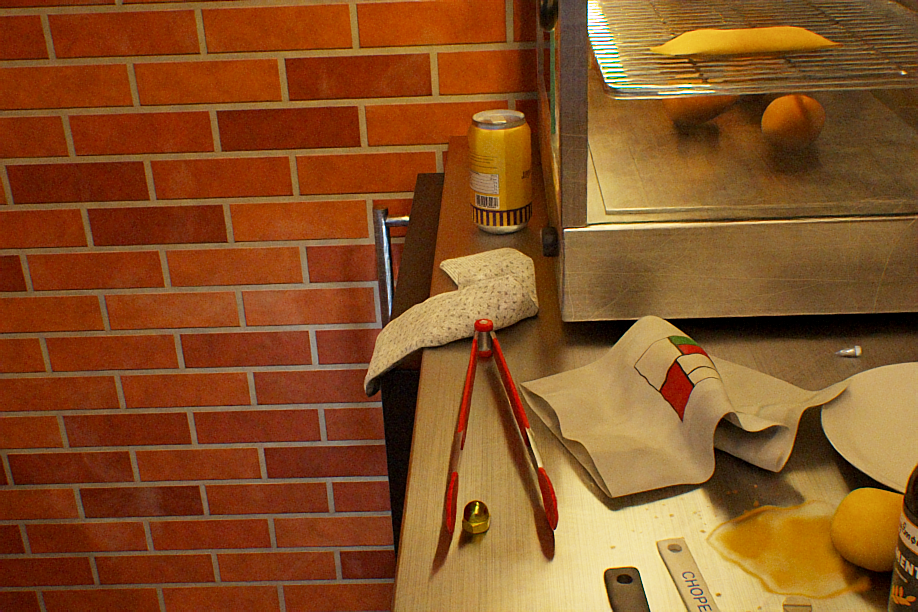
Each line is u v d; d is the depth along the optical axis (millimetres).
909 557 579
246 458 1764
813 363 900
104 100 1522
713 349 929
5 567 1869
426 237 1309
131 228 1602
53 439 1759
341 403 1717
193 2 1463
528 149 1158
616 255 931
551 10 875
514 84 1497
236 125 1532
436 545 706
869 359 902
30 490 1801
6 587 1887
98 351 1689
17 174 1571
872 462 751
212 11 1467
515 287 952
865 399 823
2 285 1646
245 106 1520
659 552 690
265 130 1534
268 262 1619
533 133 1526
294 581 1866
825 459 775
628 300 948
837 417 795
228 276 1630
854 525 655
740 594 652
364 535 1822
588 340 954
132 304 1654
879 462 752
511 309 955
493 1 1452
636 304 950
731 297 944
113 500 1805
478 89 1502
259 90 1510
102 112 1530
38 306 1659
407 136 1532
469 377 853
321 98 1513
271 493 1792
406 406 1028
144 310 1657
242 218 1590
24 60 1502
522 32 1468
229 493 1794
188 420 1737
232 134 1538
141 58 1496
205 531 1827
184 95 1516
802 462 773
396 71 1494
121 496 1802
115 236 1608
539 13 881
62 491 1800
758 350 924
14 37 1489
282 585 1871
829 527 704
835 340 935
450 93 1505
